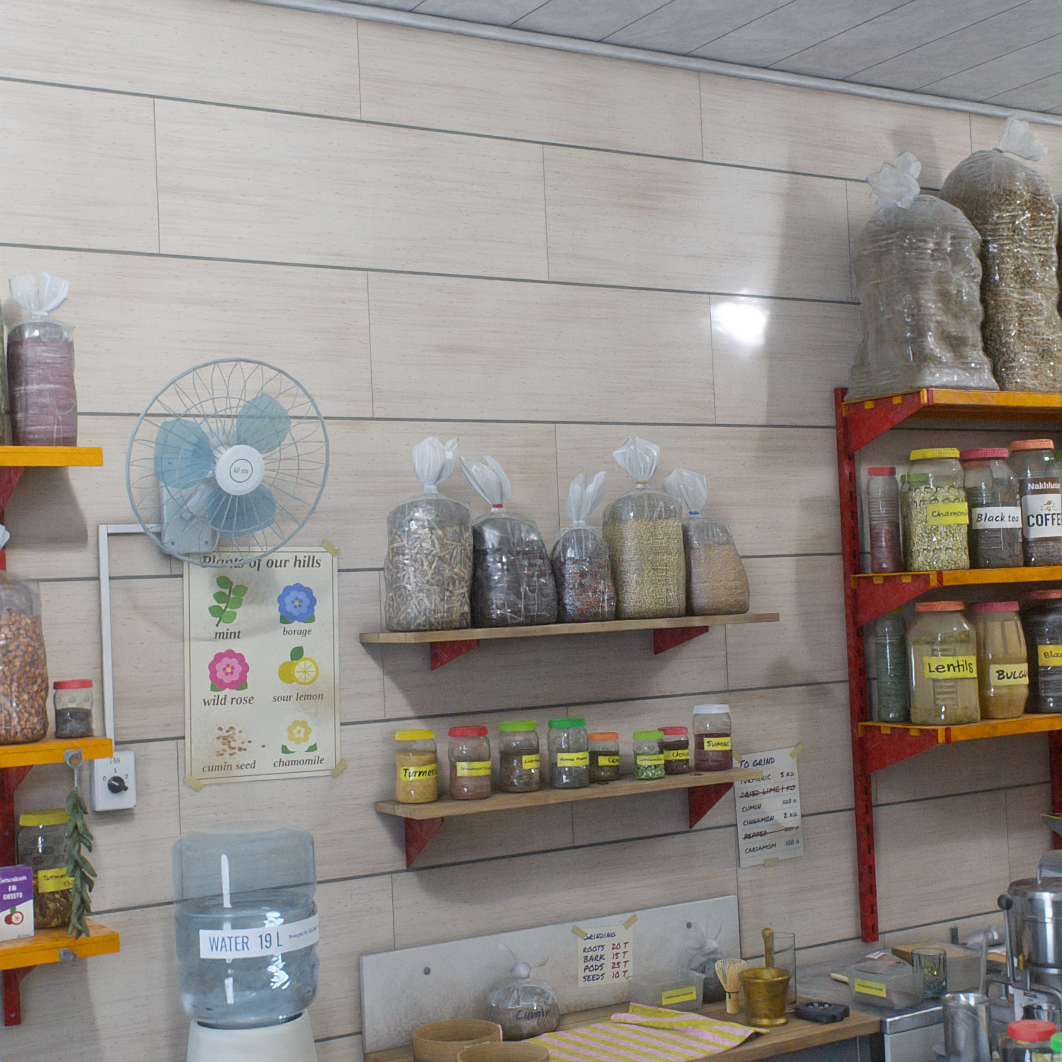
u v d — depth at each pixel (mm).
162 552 3381
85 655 3298
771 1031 3579
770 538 4205
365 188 3669
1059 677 4292
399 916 3620
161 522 3381
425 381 3721
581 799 3636
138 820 3335
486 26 3816
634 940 3906
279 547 3284
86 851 3279
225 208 3498
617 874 3916
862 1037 3648
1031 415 4667
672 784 3763
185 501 3212
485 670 3762
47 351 3115
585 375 3942
